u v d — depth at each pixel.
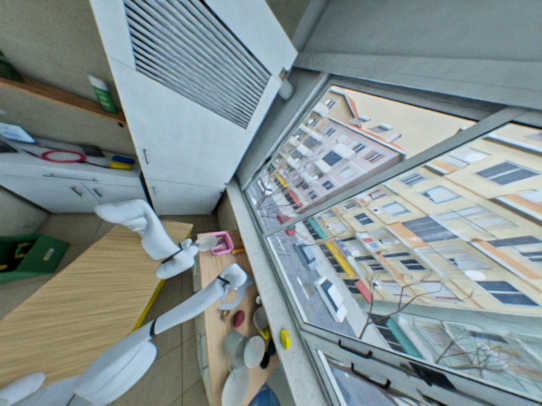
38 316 0.473
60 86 0.627
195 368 0.897
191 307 0.336
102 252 0.673
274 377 0.774
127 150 0.997
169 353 0.884
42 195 0.850
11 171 0.670
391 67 0.418
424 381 0.352
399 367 0.399
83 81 0.633
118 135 0.887
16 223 0.826
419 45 0.384
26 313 0.465
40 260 0.775
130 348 0.260
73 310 0.517
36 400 0.238
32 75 0.577
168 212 1.440
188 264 0.394
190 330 1.009
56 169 0.719
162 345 0.891
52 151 0.756
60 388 0.255
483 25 0.303
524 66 0.256
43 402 0.236
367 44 0.492
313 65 0.664
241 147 0.897
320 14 0.655
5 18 0.457
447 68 0.330
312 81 0.695
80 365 0.452
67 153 0.797
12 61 0.534
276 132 0.945
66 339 0.470
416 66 0.374
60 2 0.459
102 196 1.009
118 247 0.720
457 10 0.332
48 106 0.675
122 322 0.558
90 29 0.519
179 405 0.775
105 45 0.390
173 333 0.953
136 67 0.447
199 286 0.866
